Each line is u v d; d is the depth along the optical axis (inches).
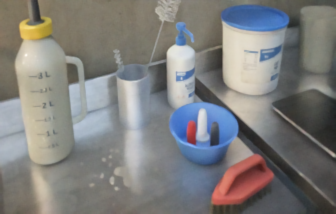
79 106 42.14
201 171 33.31
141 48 44.27
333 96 42.42
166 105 43.61
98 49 41.76
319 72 47.87
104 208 29.86
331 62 50.37
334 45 55.52
